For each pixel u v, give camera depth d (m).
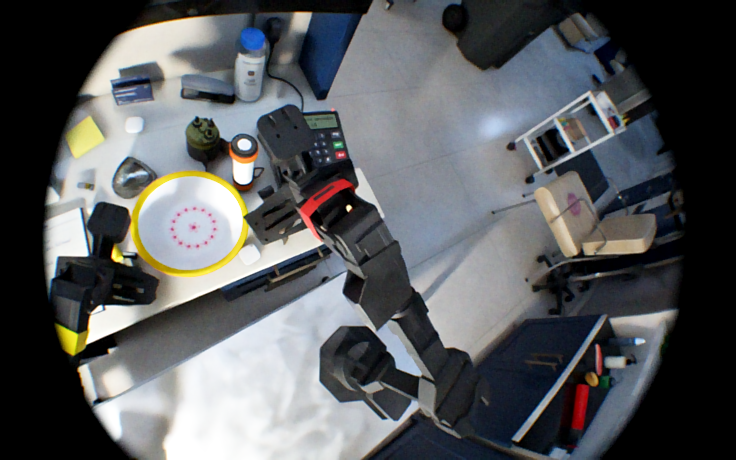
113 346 0.957
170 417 0.575
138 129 0.556
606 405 1.104
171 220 0.543
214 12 0.392
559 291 2.024
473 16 2.288
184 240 0.544
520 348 1.496
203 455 0.578
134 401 0.552
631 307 1.741
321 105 0.778
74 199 0.475
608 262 2.325
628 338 1.173
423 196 1.847
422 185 1.870
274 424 0.662
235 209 0.572
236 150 0.478
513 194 2.255
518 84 2.871
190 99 0.627
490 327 1.781
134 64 0.527
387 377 0.597
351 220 0.262
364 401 0.758
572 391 1.058
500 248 2.014
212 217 0.579
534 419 0.942
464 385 0.397
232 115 0.663
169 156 0.578
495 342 1.766
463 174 2.066
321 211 0.279
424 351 0.337
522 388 1.166
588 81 4.090
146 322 1.066
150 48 0.516
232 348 0.674
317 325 0.774
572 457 0.953
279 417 0.671
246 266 0.586
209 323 1.166
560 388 1.032
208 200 0.579
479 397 0.403
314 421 0.701
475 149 2.208
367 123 1.824
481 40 2.345
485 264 1.910
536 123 2.778
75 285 0.257
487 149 2.276
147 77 0.539
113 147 0.532
